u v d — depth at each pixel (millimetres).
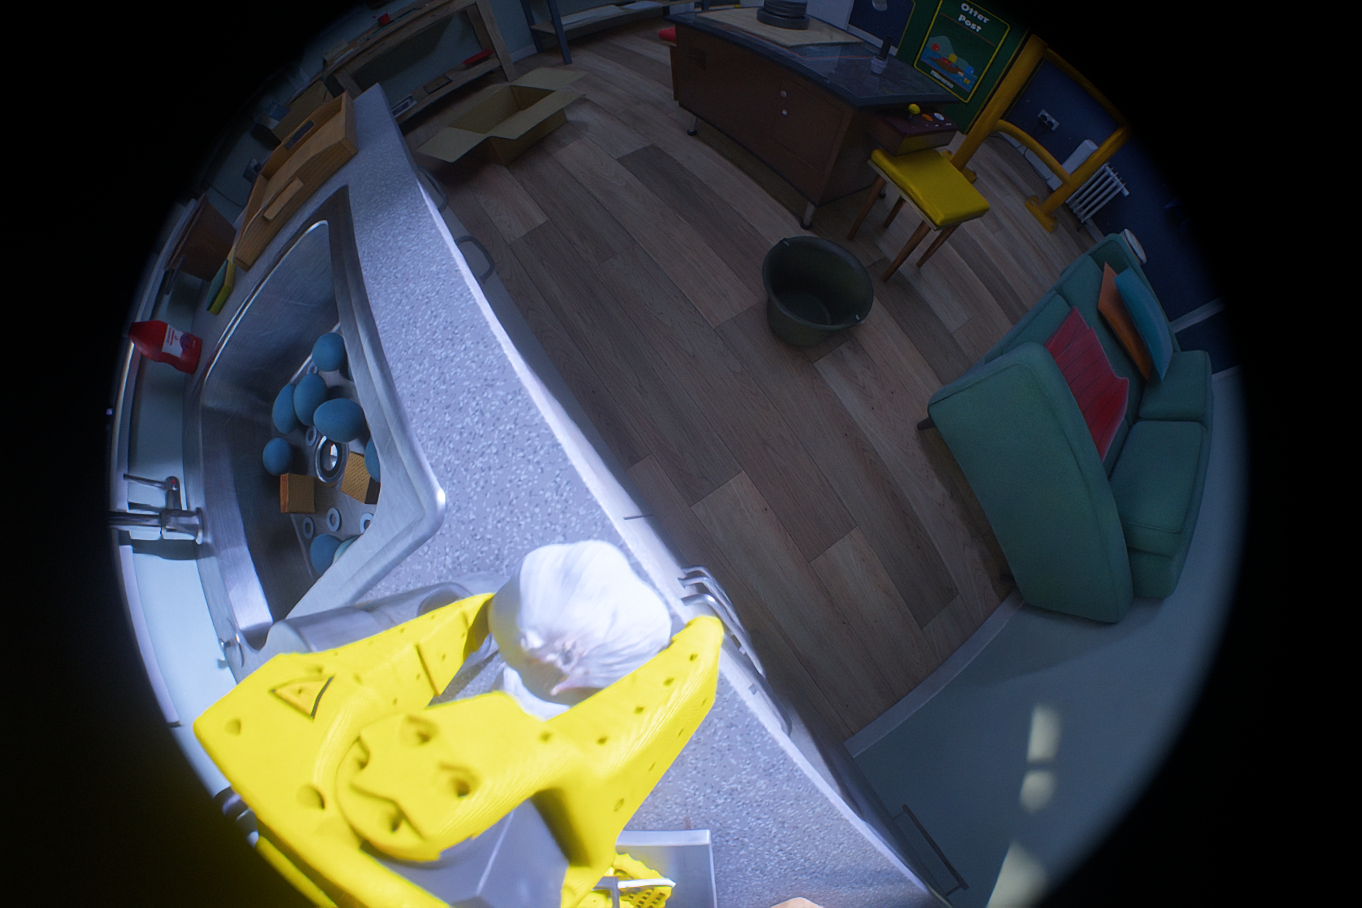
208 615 228
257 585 292
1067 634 683
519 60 1501
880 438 1142
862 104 591
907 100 600
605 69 1420
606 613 89
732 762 212
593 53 1463
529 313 1224
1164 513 393
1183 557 343
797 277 1139
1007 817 364
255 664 222
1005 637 917
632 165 1293
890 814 576
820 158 876
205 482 254
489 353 248
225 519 276
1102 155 545
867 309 945
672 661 75
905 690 1046
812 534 1118
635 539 260
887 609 1083
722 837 203
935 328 1179
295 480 380
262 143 482
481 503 236
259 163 453
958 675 950
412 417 245
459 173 1340
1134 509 499
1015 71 472
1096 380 685
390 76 1020
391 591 231
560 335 1210
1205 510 345
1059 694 546
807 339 1101
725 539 1124
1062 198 1012
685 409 1170
